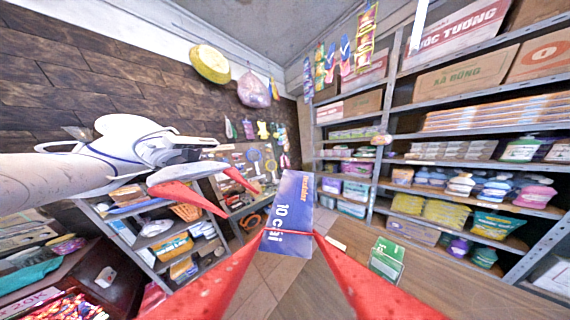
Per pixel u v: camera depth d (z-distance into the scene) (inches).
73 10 22.18
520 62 21.02
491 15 21.49
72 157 6.67
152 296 28.59
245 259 3.23
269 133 61.36
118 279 27.27
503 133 30.48
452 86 26.57
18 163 4.88
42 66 21.04
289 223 5.27
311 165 75.88
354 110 41.96
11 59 19.33
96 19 23.89
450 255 37.30
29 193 4.74
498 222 29.33
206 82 38.70
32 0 19.73
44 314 17.53
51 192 5.34
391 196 54.10
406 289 12.24
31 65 20.42
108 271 25.07
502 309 10.39
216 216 47.58
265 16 32.66
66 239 23.14
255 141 55.79
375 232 19.83
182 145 7.55
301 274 14.40
